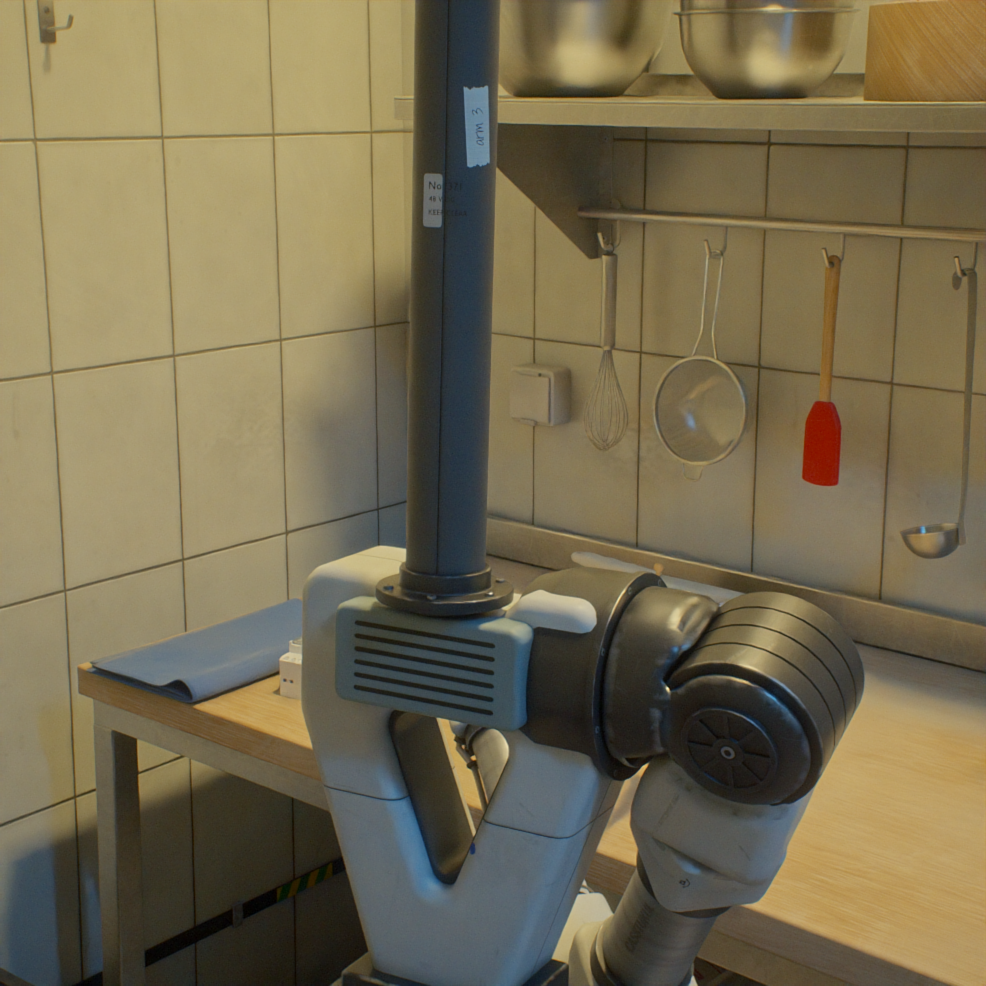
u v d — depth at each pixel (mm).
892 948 1530
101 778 2267
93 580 2414
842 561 2355
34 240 2261
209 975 2704
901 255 2220
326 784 1194
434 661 1110
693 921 1183
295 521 2689
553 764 1107
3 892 2387
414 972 1181
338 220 2660
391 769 1174
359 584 1156
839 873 1667
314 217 2622
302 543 2707
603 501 2606
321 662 1179
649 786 1105
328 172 2630
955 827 1771
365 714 1169
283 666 2114
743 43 2019
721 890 1130
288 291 2604
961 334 2186
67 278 2307
